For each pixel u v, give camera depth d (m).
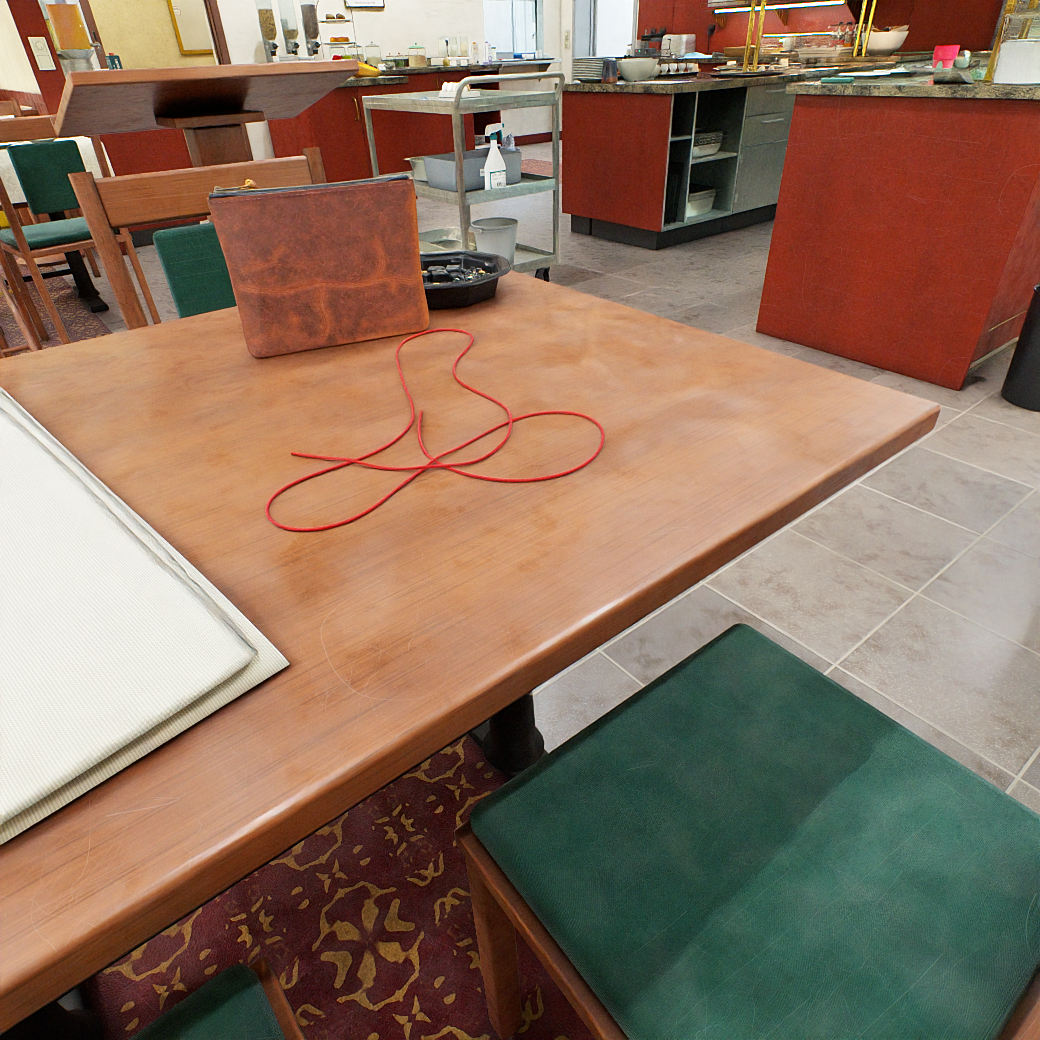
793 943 0.511
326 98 4.522
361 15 6.957
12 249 2.723
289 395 0.699
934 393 2.356
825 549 1.661
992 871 0.549
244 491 0.547
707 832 0.584
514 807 0.610
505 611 0.420
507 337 0.818
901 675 1.328
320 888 1.026
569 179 4.367
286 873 1.047
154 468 0.583
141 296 3.660
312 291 0.769
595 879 0.555
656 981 0.493
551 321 0.860
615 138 3.959
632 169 3.947
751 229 4.468
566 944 0.524
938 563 1.603
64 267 4.244
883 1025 0.467
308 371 0.751
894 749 0.646
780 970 0.496
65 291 3.791
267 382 0.729
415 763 0.360
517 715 1.091
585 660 1.388
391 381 0.720
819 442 0.582
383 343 0.815
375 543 0.483
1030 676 1.315
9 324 3.337
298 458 0.589
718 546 0.473
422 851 1.068
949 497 1.828
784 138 4.297
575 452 0.581
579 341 0.799
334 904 1.006
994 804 0.597
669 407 0.647
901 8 5.600
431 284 0.880
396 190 0.748
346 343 0.816
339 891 1.021
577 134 4.172
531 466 0.565
